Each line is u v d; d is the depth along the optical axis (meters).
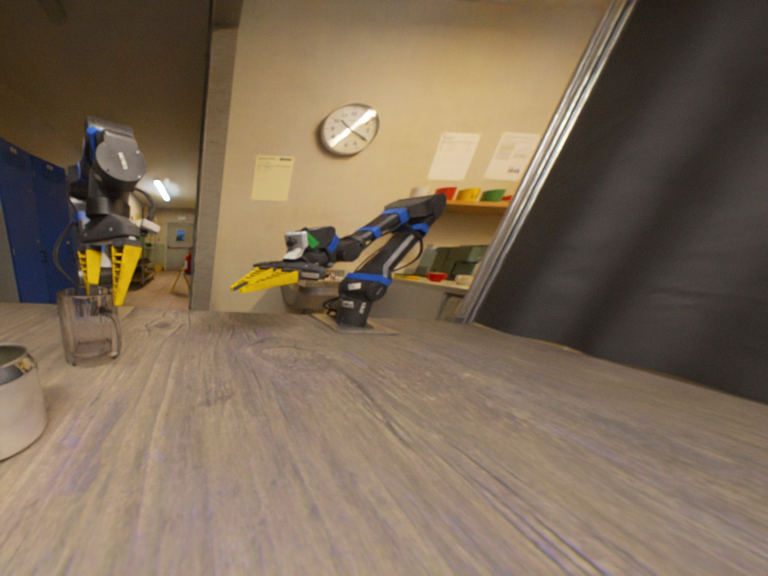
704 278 0.387
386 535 0.155
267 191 1.361
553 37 1.139
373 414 0.272
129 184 0.291
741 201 0.362
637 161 0.448
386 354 0.442
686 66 0.407
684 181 0.408
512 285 0.612
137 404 0.271
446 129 1.262
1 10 1.241
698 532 0.165
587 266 0.501
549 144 0.534
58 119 2.318
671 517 0.174
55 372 0.329
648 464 0.220
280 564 0.138
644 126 0.440
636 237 0.451
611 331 0.463
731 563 0.148
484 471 0.205
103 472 0.188
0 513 0.157
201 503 0.169
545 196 0.575
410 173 1.334
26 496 0.168
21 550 0.139
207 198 1.104
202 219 1.135
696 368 0.389
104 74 1.674
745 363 0.351
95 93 1.890
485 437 0.245
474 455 0.221
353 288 0.574
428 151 1.298
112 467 0.193
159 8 1.192
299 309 1.610
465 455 0.221
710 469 0.218
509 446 0.234
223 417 0.256
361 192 1.366
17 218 1.465
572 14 1.111
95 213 0.320
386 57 1.163
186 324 0.562
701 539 0.161
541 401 0.313
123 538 0.147
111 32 1.340
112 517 0.158
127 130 0.320
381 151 1.297
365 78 1.190
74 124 2.401
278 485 0.184
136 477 0.186
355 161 1.313
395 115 1.242
